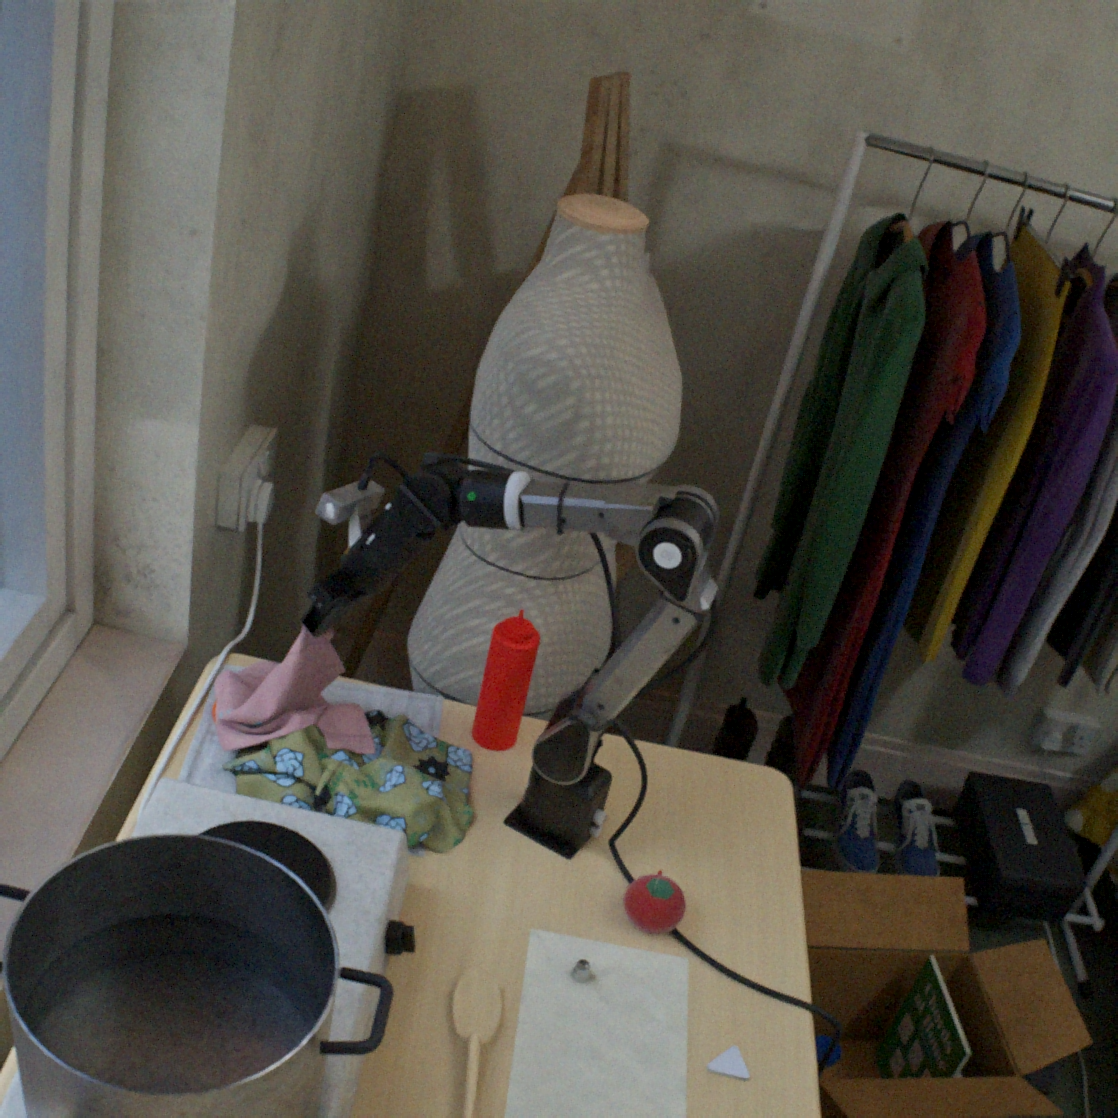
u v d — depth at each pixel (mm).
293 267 1779
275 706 1393
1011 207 2290
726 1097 1161
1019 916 2530
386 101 2183
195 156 1307
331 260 2040
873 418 1894
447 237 2411
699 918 1354
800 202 2322
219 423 1567
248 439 1700
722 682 2899
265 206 1543
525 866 1369
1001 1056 2081
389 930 1182
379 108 2134
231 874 989
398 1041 1144
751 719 2650
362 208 2204
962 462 2219
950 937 2255
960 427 1972
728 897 1389
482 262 2432
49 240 1250
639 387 1474
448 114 2288
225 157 1325
